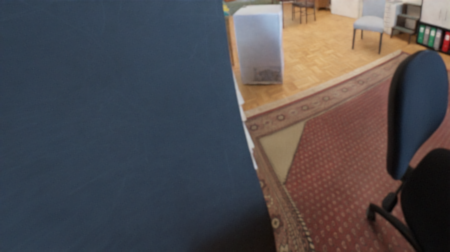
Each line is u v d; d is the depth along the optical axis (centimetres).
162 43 24.2
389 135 47.6
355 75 214.4
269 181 94.9
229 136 33.4
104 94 20.4
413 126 47.2
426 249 39.5
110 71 20.4
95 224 23.8
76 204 22.0
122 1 20.0
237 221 40.9
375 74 213.8
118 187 23.9
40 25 16.3
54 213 21.3
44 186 20.1
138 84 23.0
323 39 332.3
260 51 190.6
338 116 152.2
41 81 17.4
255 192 41.4
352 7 461.6
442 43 267.5
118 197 24.3
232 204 38.3
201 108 29.4
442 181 50.8
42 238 21.7
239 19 180.5
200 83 28.5
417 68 52.5
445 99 62.5
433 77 58.4
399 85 48.2
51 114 18.4
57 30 16.8
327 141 126.7
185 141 28.7
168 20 24.1
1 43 15.9
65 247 23.0
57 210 21.4
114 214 24.7
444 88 61.9
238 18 180.2
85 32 18.0
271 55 192.3
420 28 283.2
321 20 452.0
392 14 328.3
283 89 194.4
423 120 54.5
